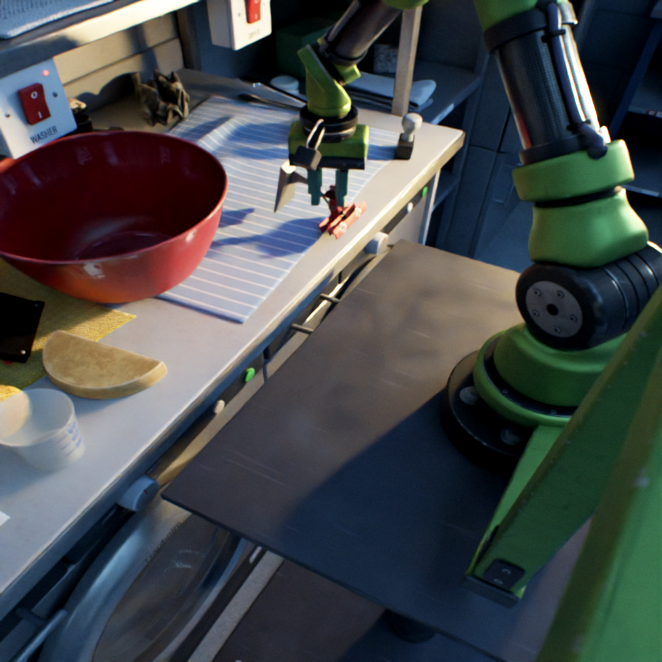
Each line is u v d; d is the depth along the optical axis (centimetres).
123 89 121.9
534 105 42.9
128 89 123.0
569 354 49.3
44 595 65.6
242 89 126.7
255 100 122.5
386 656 129.2
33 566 54.6
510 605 44.2
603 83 265.8
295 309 81.3
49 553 55.9
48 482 60.1
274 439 62.5
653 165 254.1
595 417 25.9
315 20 152.0
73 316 76.9
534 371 51.7
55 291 80.1
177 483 58.6
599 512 11.7
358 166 79.8
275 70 155.3
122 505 69.9
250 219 93.1
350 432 63.4
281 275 83.6
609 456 27.4
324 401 66.2
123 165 83.4
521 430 57.3
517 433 57.1
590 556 10.3
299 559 53.6
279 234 90.5
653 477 10.0
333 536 55.2
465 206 192.7
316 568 53.0
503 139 170.8
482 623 50.1
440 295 79.2
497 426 59.1
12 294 79.6
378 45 152.4
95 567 70.8
